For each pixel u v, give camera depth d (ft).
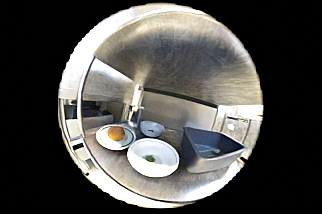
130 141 0.684
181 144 0.914
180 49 0.262
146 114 1.881
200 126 1.536
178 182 0.214
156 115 1.816
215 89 0.577
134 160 0.386
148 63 0.513
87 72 0.248
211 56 0.199
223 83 0.370
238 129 1.380
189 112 1.624
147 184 0.182
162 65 0.513
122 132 0.697
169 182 0.222
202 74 0.439
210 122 1.461
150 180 0.232
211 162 0.236
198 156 0.290
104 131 0.614
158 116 1.803
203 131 0.957
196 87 0.792
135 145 0.536
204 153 0.619
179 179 0.250
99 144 0.374
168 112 1.747
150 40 0.223
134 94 1.987
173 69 0.540
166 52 0.324
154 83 1.174
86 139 0.273
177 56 0.340
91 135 0.392
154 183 0.204
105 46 0.185
